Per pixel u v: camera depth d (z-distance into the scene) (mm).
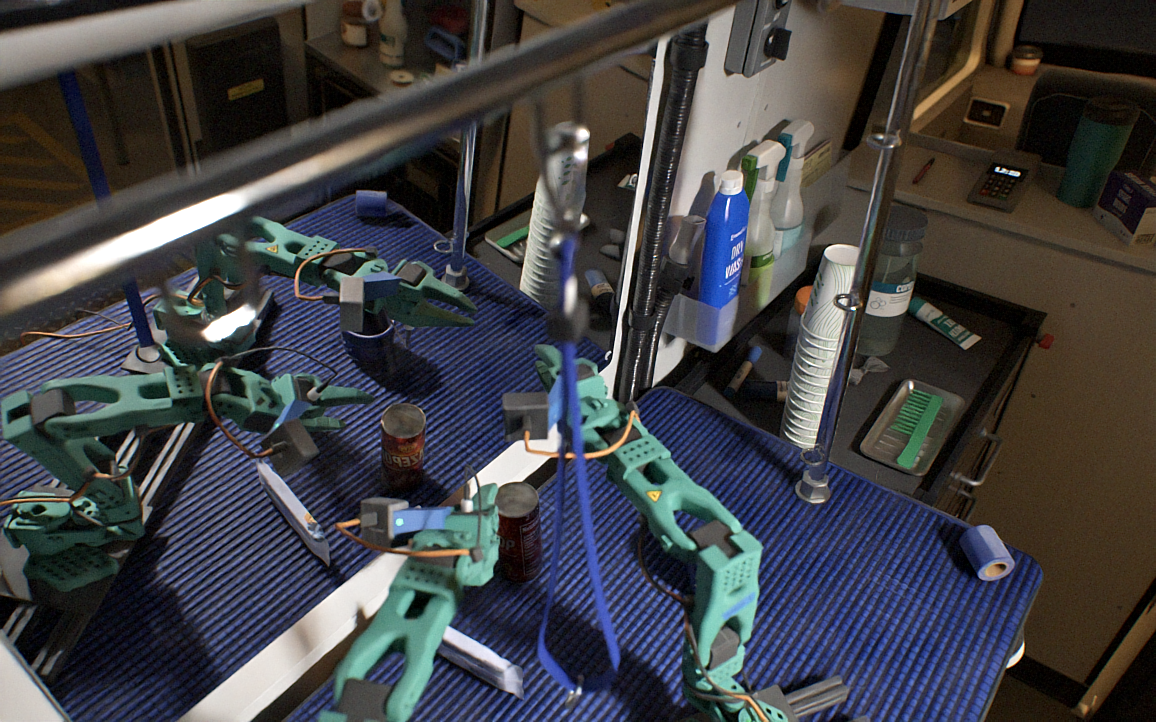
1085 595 1742
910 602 953
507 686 852
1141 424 1486
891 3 1005
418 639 618
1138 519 1582
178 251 238
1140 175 1369
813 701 836
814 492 1066
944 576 980
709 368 1370
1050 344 1451
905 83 741
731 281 1199
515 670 831
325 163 265
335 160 268
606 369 1204
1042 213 1448
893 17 1608
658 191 1009
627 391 1238
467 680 881
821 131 1464
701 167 1130
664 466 749
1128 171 1381
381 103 285
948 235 1530
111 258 222
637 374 1217
